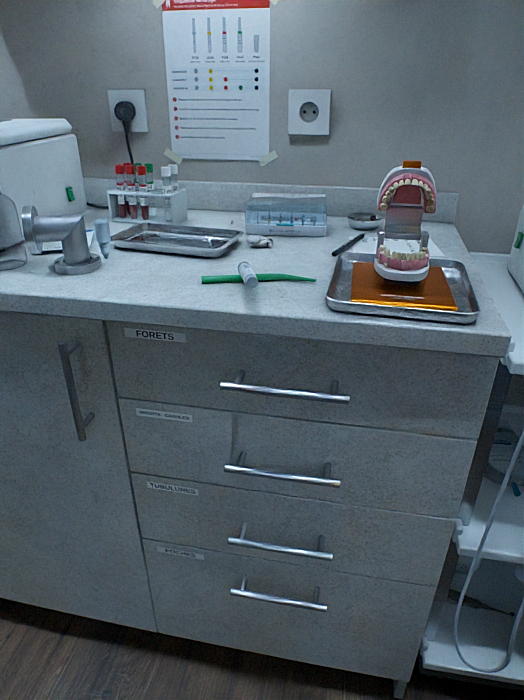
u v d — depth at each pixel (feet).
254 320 2.062
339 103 3.144
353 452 2.362
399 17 2.863
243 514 2.709
